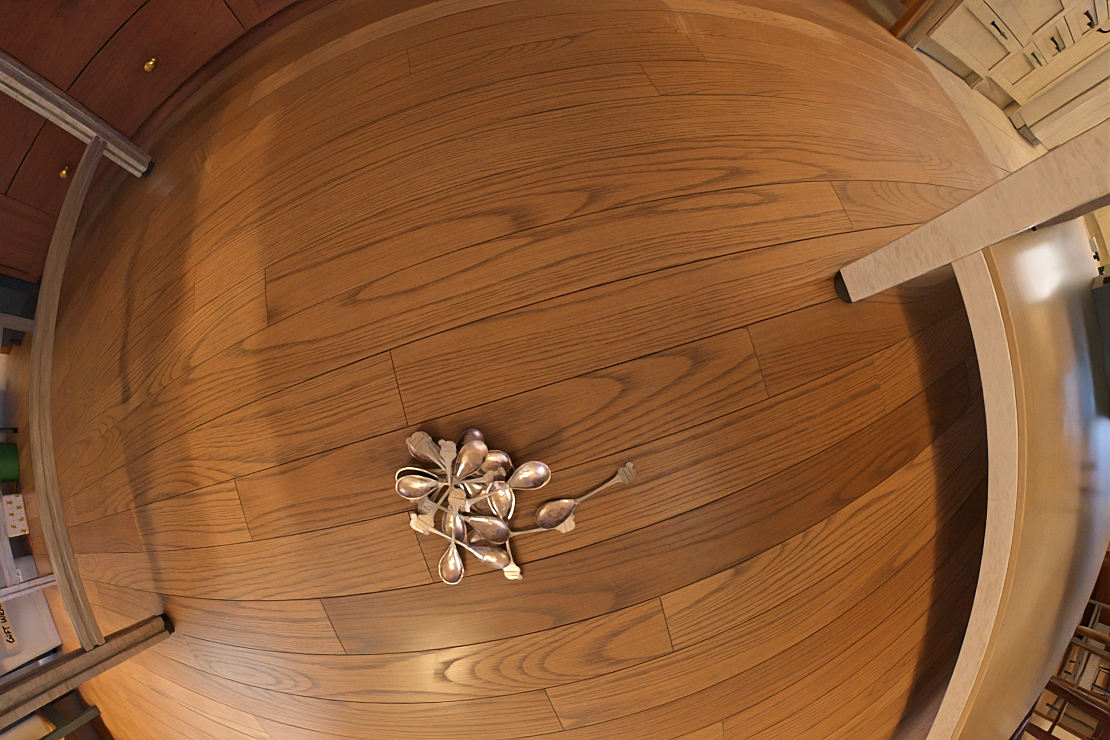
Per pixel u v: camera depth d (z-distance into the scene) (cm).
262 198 37.5
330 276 36.5
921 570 33.7
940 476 35.0
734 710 32.2
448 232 36.9
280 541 33.8
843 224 37.9
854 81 41.6
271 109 39.2
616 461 35.1
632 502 34.7
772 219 37.6
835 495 34.8
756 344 36.2
